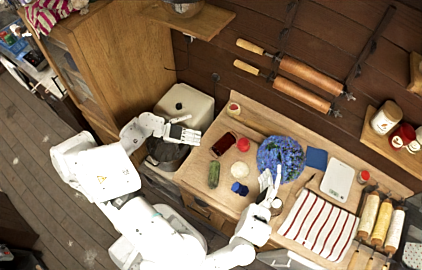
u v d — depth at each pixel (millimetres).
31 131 2242
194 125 1308
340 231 994
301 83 1034
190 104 1358
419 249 1095
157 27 1113
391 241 928
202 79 1428
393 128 830
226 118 1248
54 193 1931
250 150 1232
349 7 643
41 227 1758
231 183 1143
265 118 1354
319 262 975
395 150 776
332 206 1045
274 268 1725
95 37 807
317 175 1193
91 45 811
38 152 2124
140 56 1121
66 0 712
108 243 1764
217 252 733
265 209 763
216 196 1109
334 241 971
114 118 1186
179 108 1323
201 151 1219
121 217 502
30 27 852
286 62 868
